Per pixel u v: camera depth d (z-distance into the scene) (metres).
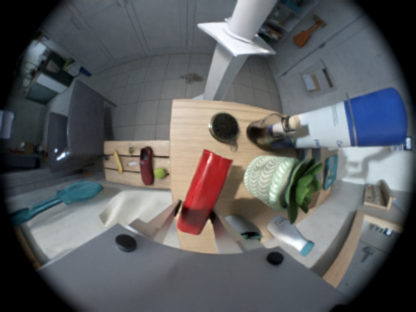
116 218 0.181
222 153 0.176
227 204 0.176
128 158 0.599
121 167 0.577
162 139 1.066
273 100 1.277
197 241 0.167
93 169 0.892
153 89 1.046
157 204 0.318
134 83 1.002
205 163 0.093
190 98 1.110
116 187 0.537
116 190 0.492
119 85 0.961
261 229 0.189
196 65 1.121
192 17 0.486
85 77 0.779
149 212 0.256
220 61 0.339
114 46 0.547
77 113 0.335
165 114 1.071
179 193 0.165
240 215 0.180
